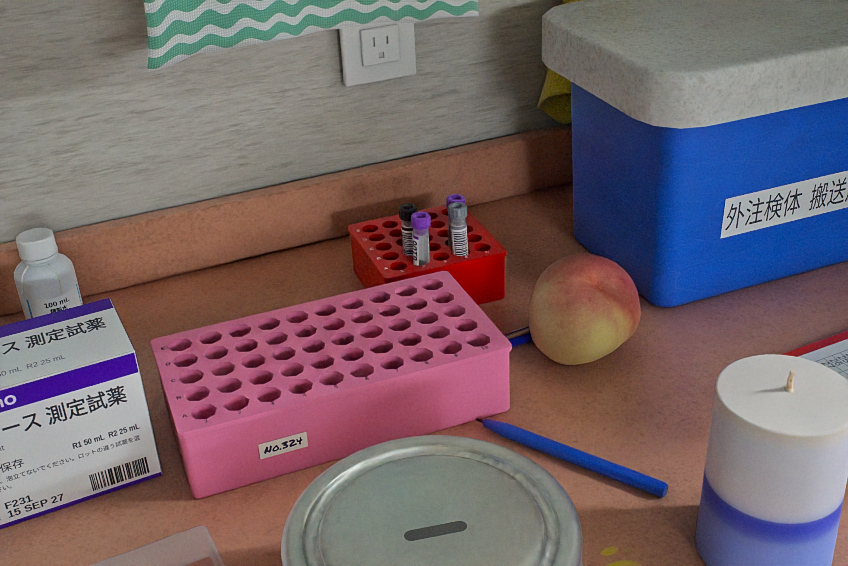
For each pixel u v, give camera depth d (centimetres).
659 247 80.5
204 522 64.3
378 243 85.9
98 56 83.3
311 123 93.4
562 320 73.0
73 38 81.9
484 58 97.6
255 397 66.1
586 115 85.9
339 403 66.7
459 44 95.9
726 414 53.9
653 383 74.7
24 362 62.7
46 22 80.6
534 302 75.2
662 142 75.9
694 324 81.3
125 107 86.0
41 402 62.0
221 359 70.0
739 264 83.6
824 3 83.8
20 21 79.8
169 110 87.6
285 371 69.4
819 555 56.0
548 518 51.8
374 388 67.2
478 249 85.3
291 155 94.1
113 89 84.9
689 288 82.8
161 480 67.9
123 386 64.0
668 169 76.7
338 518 51.9
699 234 80.3
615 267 75.0
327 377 68.4
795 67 72.8
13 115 82.7
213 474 65.5
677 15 82.9
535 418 71.8
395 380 67.4
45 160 85.3
